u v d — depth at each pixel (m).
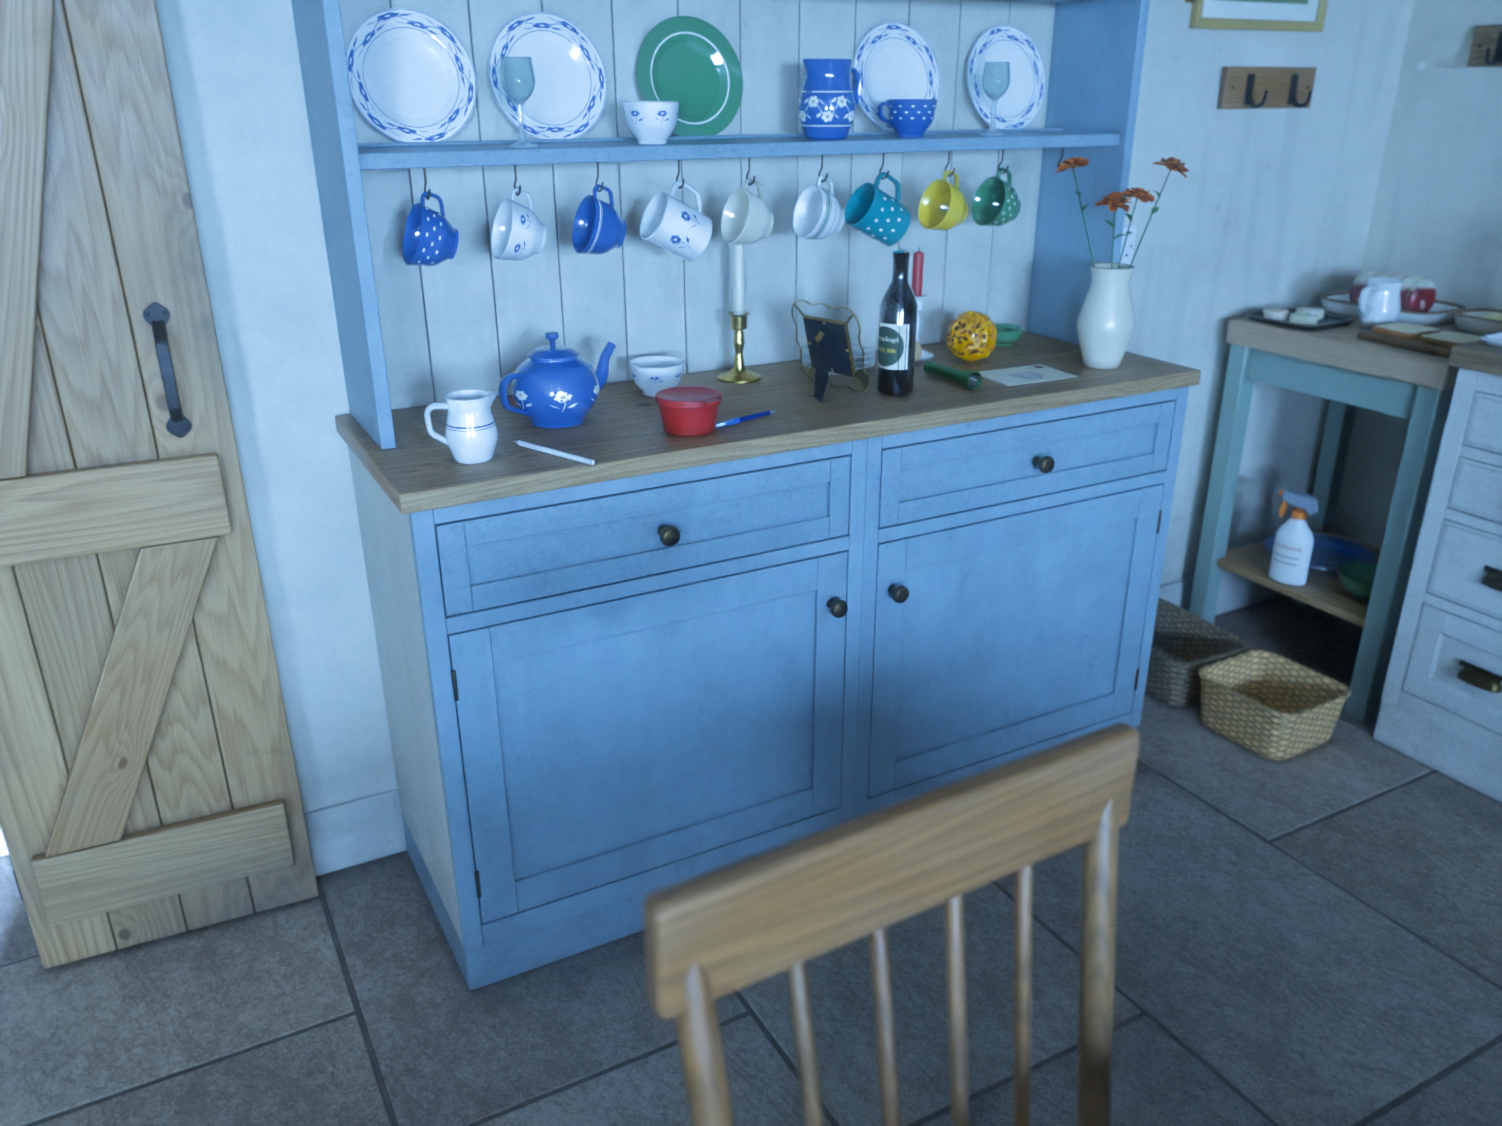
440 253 1.703
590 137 1.974
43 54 1.516
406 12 1.768
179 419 1.741
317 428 1.940
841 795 2.181
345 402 1.948
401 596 1.784
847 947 2.029
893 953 2.015
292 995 1.923
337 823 2.191
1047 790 0.857
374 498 1.832
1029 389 2.099
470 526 1.641
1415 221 2.947
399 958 2.004
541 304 2.033
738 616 1.931
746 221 1.912
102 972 1.973
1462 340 2.454
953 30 2.240
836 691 2.085
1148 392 2.193
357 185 1.611
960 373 2.113
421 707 1.816
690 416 1.799
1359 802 2.443
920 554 2.070
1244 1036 1.839
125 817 1.915
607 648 1.828
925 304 2.429
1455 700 2.477
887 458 1.960
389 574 1.844
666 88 1.986
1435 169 2.879
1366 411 3.163
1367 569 2.863
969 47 2.270
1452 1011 1.888
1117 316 2.190
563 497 1.695
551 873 1.917
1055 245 2.459
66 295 1.638
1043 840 0.875
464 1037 1.838
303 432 1.932
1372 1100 1.723
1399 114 2.931
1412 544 2.578
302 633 2.047
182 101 1.690
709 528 1.844
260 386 1.875
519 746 1.812
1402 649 2.563
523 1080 1.759
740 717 2.007
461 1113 1.702
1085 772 0.874
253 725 1.975
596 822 1.935
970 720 2.293
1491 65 2.676
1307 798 2.451
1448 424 2.378
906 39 2.186
